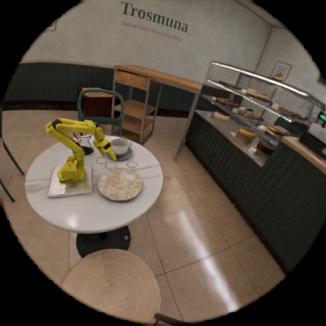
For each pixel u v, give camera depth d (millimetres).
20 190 1165
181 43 2849
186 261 1072
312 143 1052
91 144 804
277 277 1039
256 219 1367
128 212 535
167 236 1207
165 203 1475
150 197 613
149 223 1266
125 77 1714
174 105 3641
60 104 2719
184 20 2597
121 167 715
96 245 987
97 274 542
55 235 983
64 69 2402
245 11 2776
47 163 618
